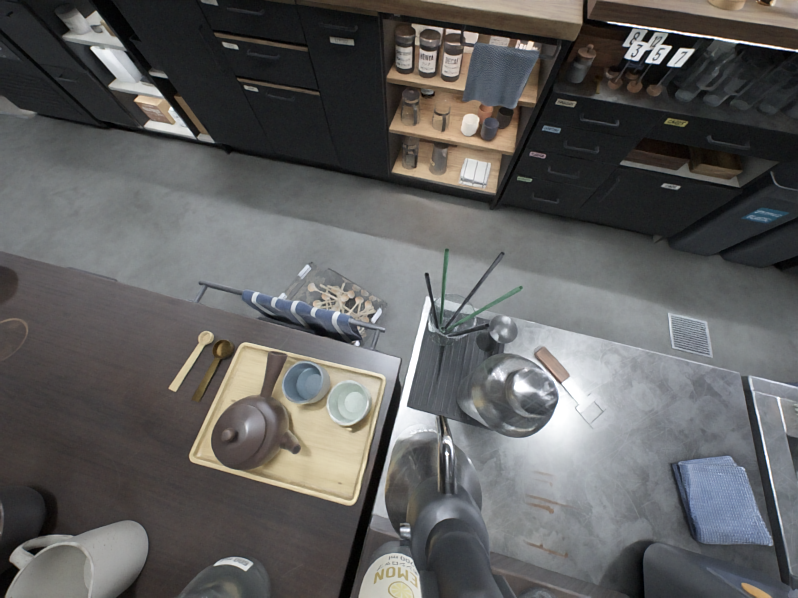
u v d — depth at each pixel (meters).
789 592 0.293
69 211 1.625
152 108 1.688
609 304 1.429
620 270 1.508
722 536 0.373
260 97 1.340
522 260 1.526
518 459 0.415
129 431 0.424
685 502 0.393
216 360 0.459
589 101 1.014
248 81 1.278
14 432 0.422
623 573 0.365
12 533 0.327
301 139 1.516
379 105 1.223
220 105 1.445
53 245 1.533
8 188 1.688
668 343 1.352
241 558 0.342
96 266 1.485
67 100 1.687
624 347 0.483
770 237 1.333
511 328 0.410
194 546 0.371
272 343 0.480
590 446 0.423
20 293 0.511
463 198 1.692
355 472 0.402
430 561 0.132
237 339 0.482
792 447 0.425
